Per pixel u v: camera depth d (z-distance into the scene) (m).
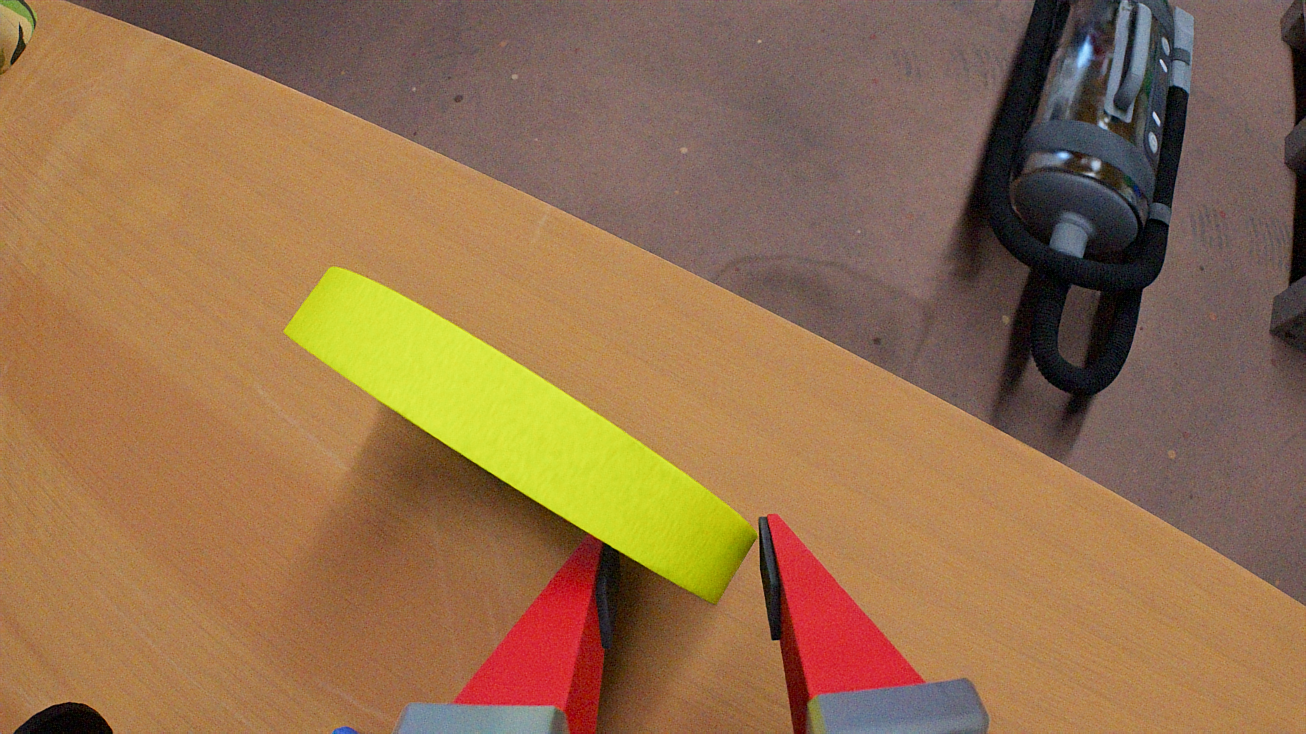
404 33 1.356
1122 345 1.007
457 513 0.273
